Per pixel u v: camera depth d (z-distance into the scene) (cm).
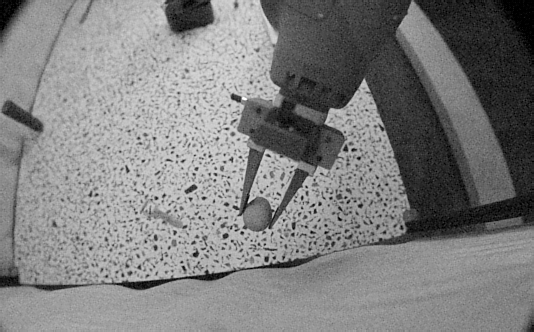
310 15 16.8
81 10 82.7
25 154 62.0
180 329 15.3
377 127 61.5
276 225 55.2
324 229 54.8
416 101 104.7
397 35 99.5
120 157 60.4
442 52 92.2
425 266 18.8
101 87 67.4
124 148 61.1
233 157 59.7
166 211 56.4
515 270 9.7
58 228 55.3
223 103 63.9
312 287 27.0
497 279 9.8
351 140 60.5
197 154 60.1
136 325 19.6
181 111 63.6
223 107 63.6
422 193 114.7
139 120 63.3
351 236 54.2
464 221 34.0
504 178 74.8
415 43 93.0
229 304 22.9
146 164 59.7
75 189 58.3
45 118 65.5
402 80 111.3
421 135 107.2
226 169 58.9
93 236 54.8
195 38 71.3
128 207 56.8
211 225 55.4
